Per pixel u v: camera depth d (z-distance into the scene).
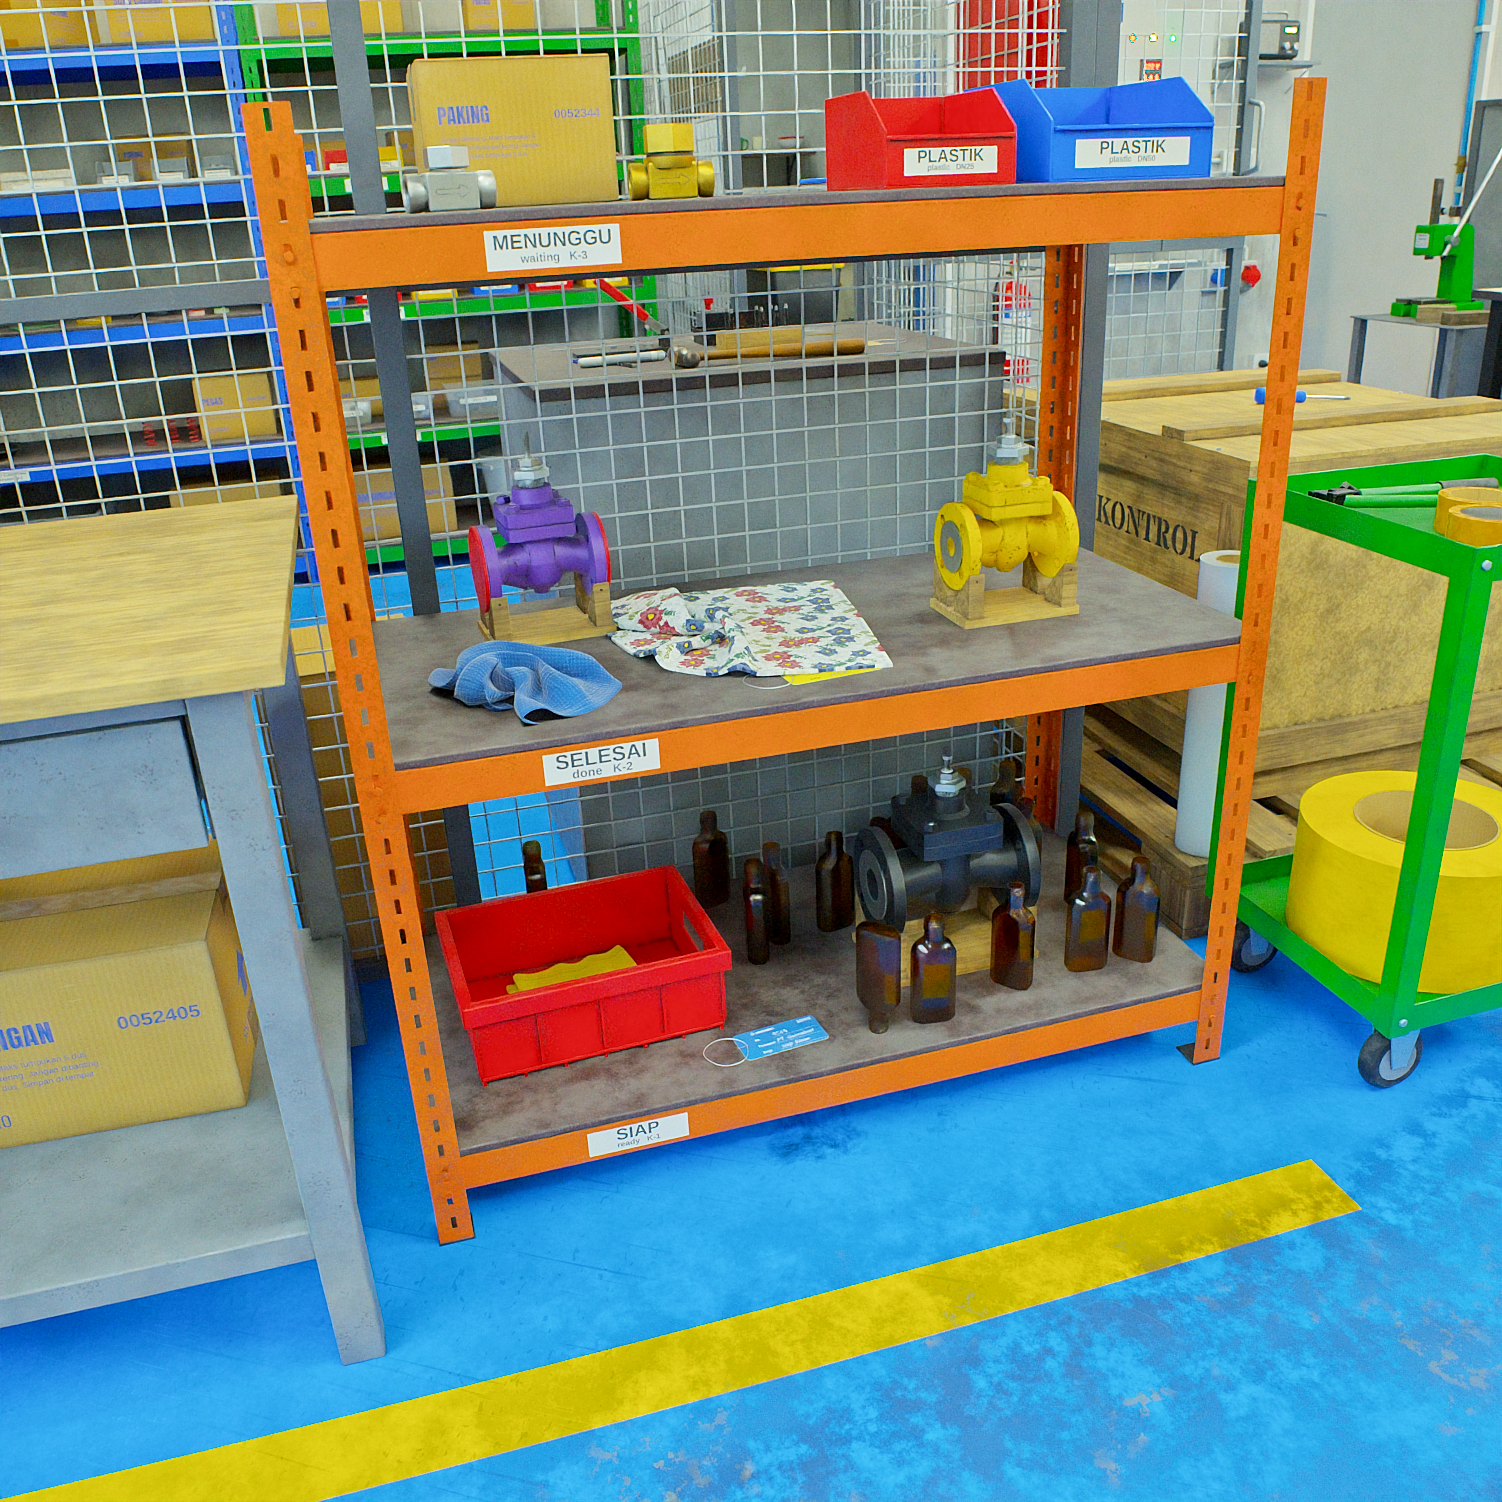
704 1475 1.334
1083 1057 1.948
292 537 1.556
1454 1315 1.470
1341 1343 1.445
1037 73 2.220
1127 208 1.406
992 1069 1.932
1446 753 1.578
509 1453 1.367
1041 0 2.176
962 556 1.710
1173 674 1.650
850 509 2.117
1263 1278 1.538
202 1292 1.590
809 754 2.263
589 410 1.941
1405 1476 1.288
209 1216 1.429
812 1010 1.849
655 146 1.387
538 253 1.253
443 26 4.475
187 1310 1.564
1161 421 2.451
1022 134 1.466
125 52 1.565
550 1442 1.378
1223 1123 1.796
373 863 1.434
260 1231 1.405
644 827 2.224
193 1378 1.470
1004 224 1.374
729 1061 1.749
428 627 1.838
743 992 1.898
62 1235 1.408
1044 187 1.371
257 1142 1.542
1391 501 1.774
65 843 1.175
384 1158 1.808
